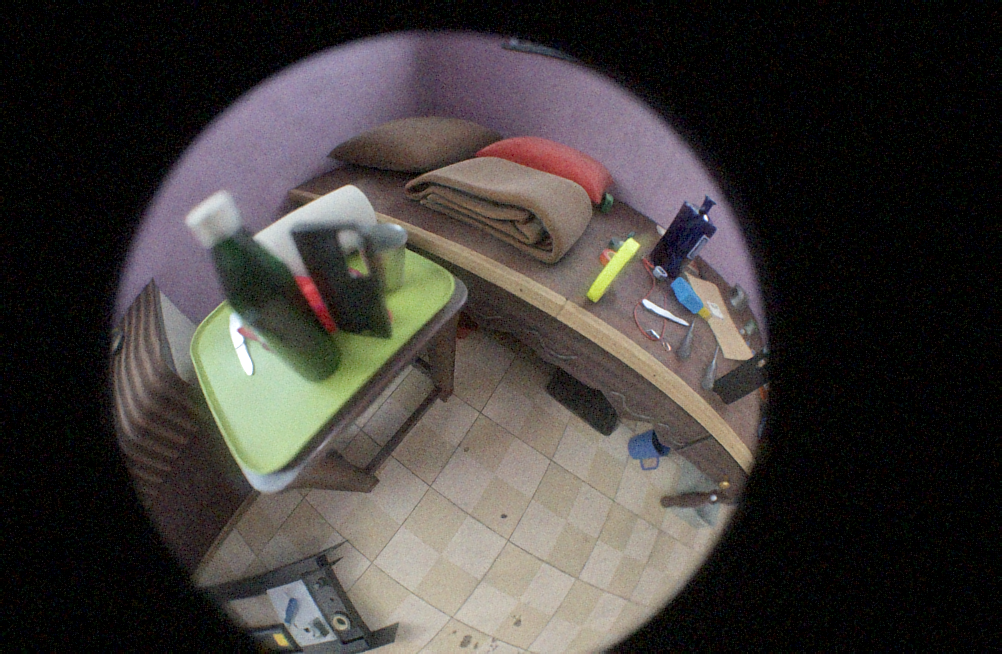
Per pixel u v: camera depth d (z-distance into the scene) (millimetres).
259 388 267
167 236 342
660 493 635
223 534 497
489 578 543
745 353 324
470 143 598
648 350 321
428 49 490
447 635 447
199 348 293
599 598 473
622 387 415
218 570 449
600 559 546
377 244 326
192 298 510
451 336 464
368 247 179
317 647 338
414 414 650
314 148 566
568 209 381
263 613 408
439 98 729
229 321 320
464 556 577
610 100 396
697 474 560
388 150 509
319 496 641
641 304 373
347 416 261
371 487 617
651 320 356
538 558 568
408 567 556
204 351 291
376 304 259
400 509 639
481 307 527
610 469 696
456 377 857
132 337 249
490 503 654
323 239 185
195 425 300
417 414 650
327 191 557
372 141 517
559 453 729
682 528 547
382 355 297
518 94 570
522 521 626
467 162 465
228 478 463
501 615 480
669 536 543
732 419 256
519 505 650
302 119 455
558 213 351
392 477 685
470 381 851
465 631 454
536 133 675
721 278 520
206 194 381
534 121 637
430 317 322
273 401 260
